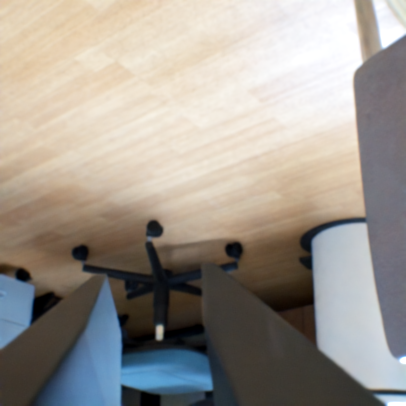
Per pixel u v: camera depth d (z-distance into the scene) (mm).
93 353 62
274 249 2308
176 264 2455
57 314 63
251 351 51
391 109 826
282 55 1350
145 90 1469
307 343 51
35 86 1457
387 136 819
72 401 55
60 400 52
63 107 1532
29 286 2494
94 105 1524
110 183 1877
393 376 1842
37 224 2145
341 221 2070
